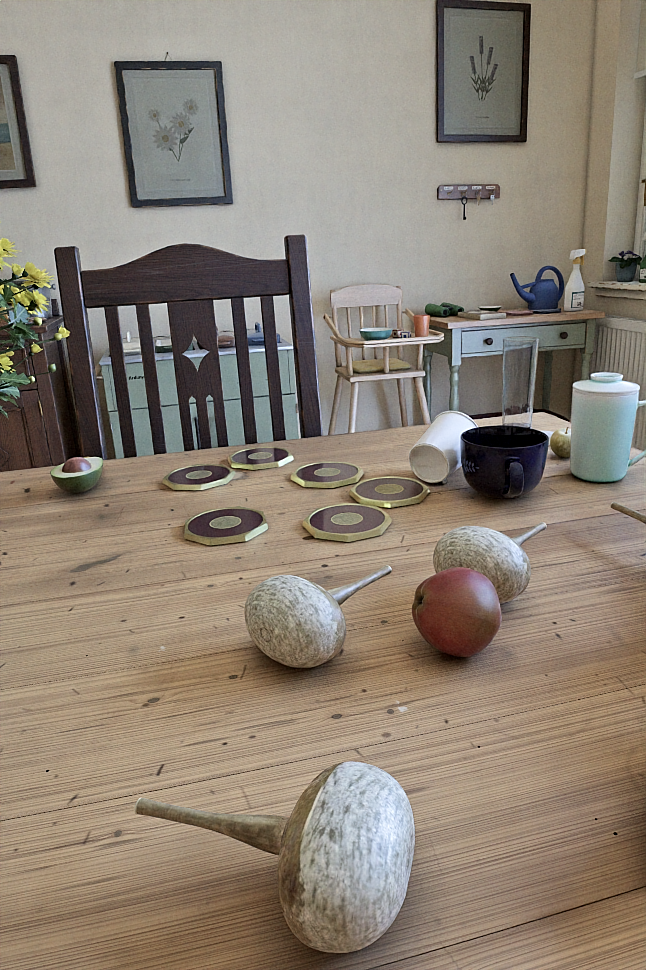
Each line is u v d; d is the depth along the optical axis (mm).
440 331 2915
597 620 559
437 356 3232
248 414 1164
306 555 709
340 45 2696
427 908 320
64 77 2501
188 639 563
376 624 571
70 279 1059
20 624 598
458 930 308
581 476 883
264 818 325
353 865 279
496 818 369
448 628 490
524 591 613
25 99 2493
